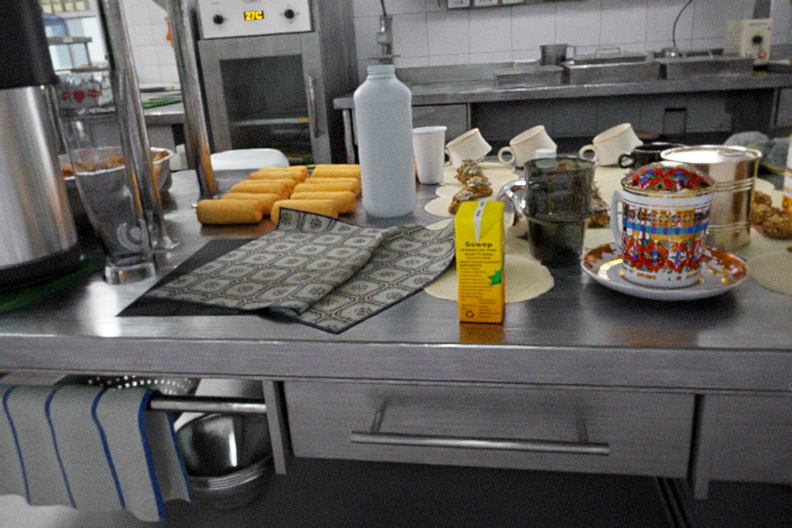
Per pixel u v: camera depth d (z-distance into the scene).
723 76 2.278
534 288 0.657
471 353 0.551
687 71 2.291
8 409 0.696
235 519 0.825
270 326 0.612
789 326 0.541
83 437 0.689
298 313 0.627
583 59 2.353
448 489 0.853
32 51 0.706
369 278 0.716
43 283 0.771
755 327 0.544
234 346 0.591
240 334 0.599
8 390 0.701
